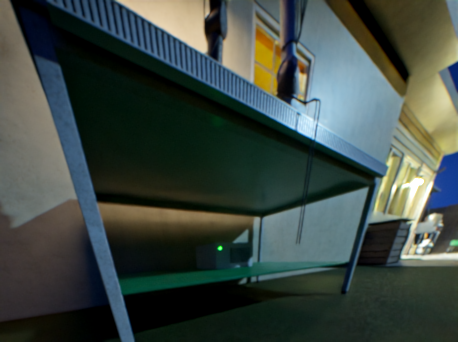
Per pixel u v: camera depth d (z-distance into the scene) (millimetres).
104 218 1121
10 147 845
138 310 1114
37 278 1047
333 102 1785
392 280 1643
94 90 395
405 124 2957
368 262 3251
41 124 871
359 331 667
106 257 414
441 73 2344
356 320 771
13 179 881
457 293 1100
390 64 2042
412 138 3246
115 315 467
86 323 925
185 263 1509
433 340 576
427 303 943
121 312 472
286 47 531
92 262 1163
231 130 496
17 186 895
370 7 1638
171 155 659
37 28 271
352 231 2839
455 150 4241
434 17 1735
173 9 981
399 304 952
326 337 635
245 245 1158
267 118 482
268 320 827
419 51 2032
